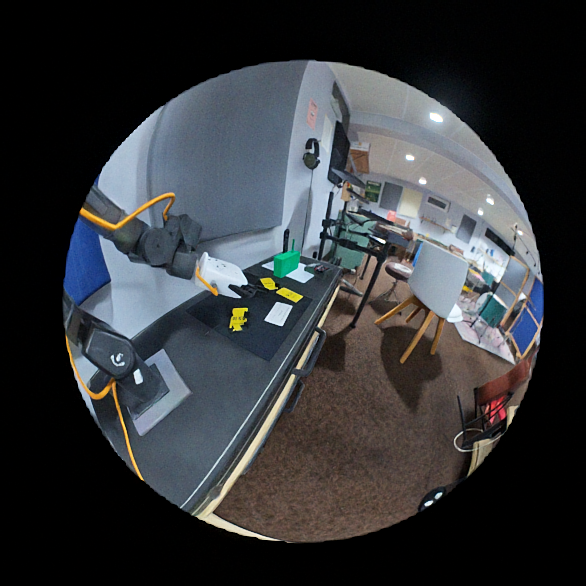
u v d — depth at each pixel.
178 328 0.311
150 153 0.131
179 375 0.218
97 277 0.131
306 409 0.675
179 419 0.162
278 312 0.415
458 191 1.886
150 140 0.110
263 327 0.363
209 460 0.128
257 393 0.234
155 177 0.174
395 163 2.201
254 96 0.206
